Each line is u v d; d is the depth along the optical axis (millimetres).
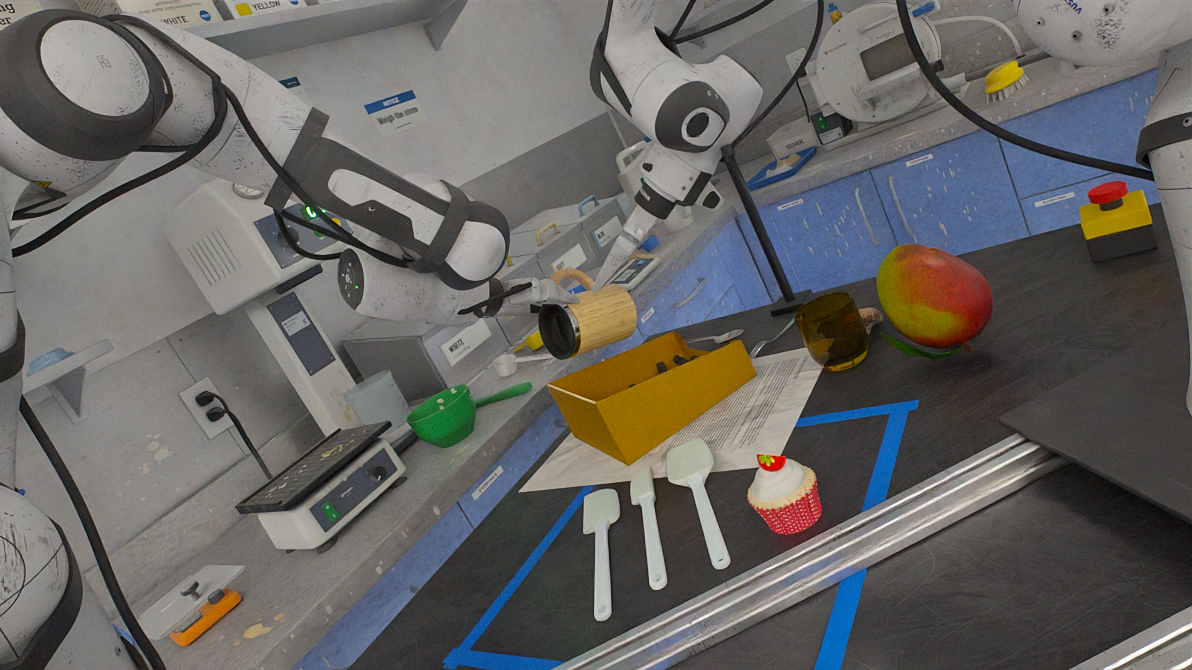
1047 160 1659
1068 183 1659
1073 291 841
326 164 656
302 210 1326
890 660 508
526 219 2376
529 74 2556
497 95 2404
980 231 1806
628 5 829
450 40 2290
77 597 411
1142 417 551
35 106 454
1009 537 556
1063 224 1704
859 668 514
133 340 1426
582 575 793
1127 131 1555
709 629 603
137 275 1456
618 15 842
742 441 893
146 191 1503
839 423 826
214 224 1286
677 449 924
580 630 706
